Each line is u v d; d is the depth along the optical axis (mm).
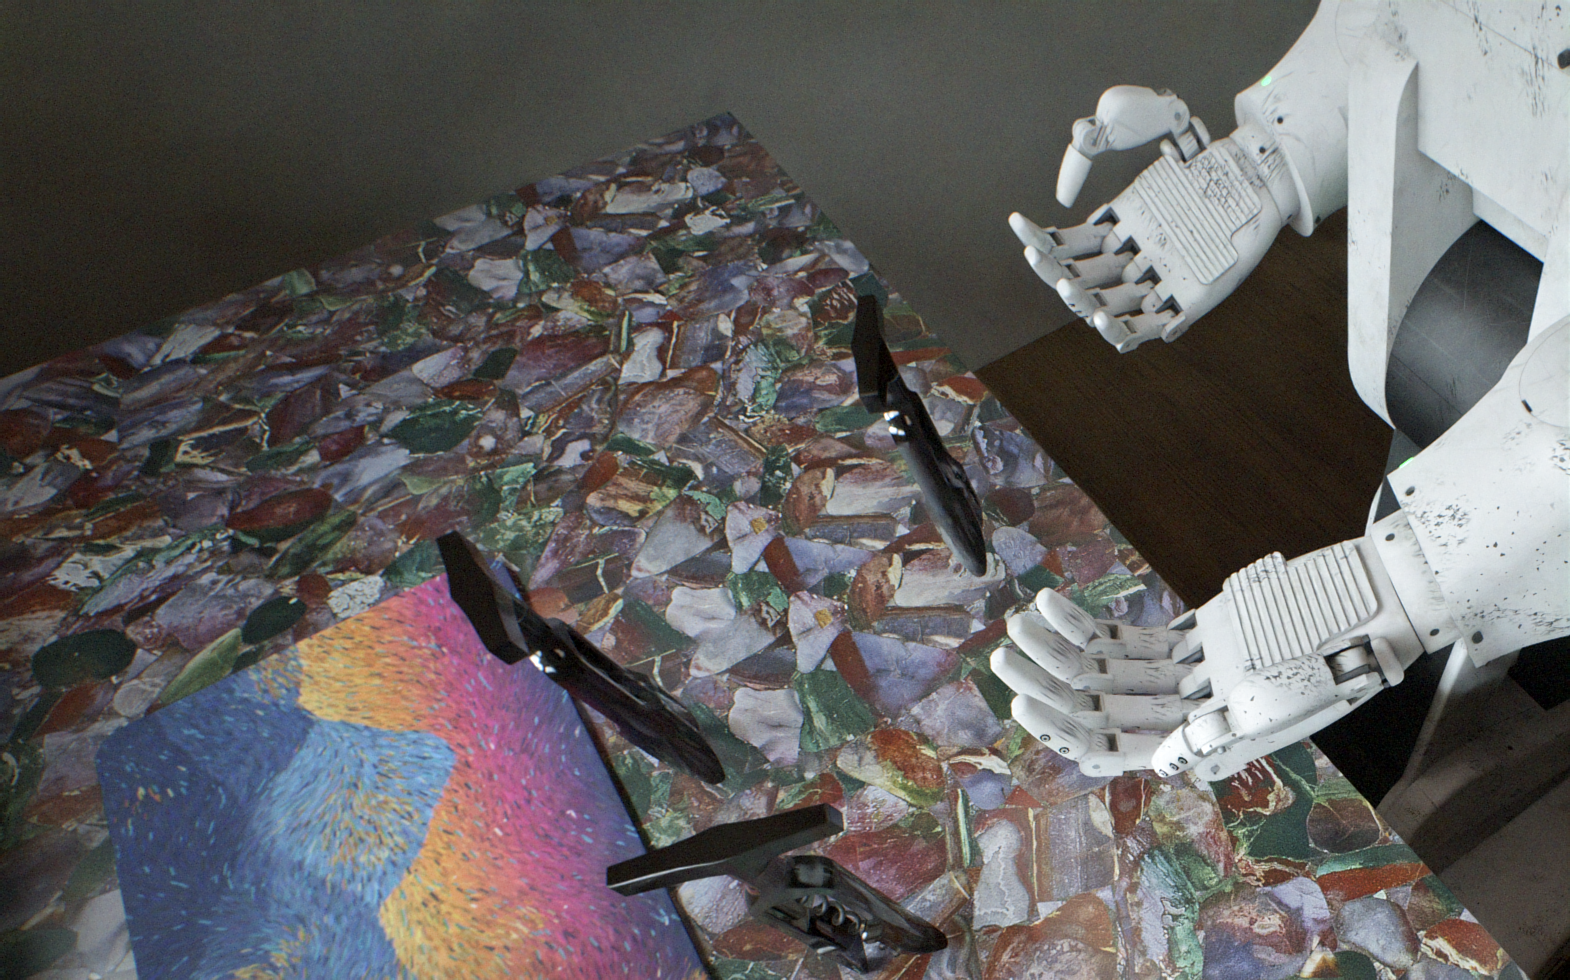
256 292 745
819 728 550
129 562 614
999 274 1779
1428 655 673
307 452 660
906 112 1479
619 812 522
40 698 564
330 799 527
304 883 503
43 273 1028
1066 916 494
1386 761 804
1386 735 782
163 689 566
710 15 1242
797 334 715
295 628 587
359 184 1139
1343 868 506
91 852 516
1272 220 504
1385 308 500
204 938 489
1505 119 375
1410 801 807
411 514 631
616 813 521
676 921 491
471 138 1175
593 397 684
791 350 706
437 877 504
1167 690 346
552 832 516
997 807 524
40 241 1011
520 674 566
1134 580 600
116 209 1030
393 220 1181
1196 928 491
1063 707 312
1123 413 1831
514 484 644
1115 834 516
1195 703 337
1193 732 285
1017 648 575
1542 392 273
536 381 693
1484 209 476
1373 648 299
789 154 1414
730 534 621
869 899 410
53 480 649
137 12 949
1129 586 598
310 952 485
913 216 1599
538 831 517
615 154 832
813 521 625
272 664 571
